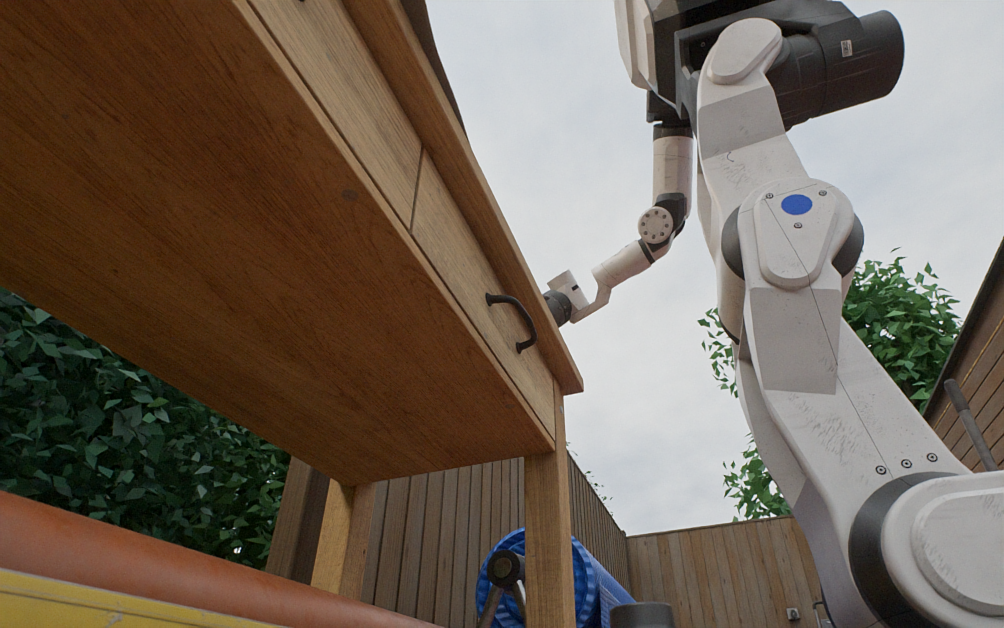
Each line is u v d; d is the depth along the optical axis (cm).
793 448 48.0
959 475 40.4
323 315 68.5
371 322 70.0
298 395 83.8
